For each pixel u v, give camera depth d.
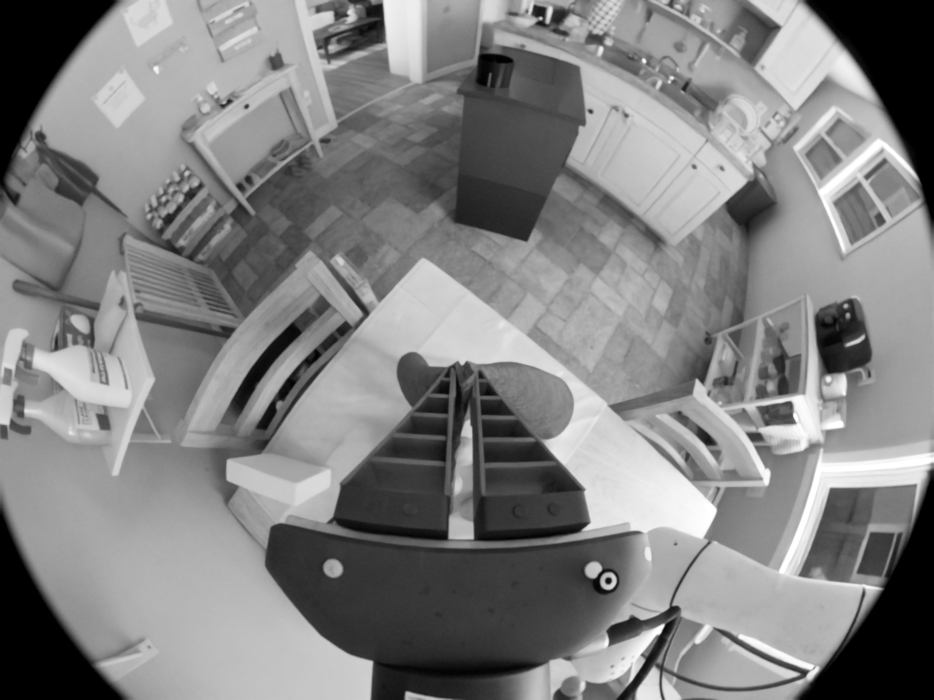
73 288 0.243
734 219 1.832
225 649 0.141
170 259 0.960
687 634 0.425
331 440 0.508
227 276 1.366
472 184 1.191
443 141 1.698
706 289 1.555
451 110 1.821
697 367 1.399
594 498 0.507
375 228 1.478
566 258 1.501
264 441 0.523
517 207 1.264
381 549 0.064
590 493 0.509
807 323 0.582
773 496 0.610
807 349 0.549
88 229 0.351
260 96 0.876
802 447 0.523
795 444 0.562
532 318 1.398
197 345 0.913
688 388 0.387
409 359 0.397
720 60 0.513
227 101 0.763
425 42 1.506
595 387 1.332
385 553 0.063
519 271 1.458
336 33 1.754
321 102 1.426
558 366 0.568
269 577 0.374
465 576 0.059
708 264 1.620
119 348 0.253
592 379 1.341
